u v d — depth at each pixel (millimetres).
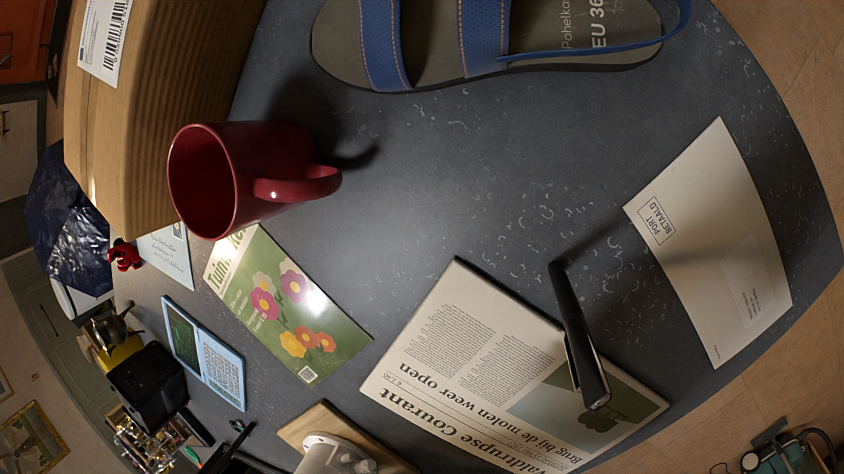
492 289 237
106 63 138
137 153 175
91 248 1075
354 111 220
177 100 185
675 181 172
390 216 245
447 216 233
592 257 213
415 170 226
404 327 276
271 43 214
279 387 387
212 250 323
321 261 281
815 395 765
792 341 764
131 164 174
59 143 951
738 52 121
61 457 1232
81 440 1490
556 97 180
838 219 536
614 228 200
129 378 395
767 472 820
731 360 202
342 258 273
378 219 249
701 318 199
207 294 358
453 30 169
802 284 153
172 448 531
